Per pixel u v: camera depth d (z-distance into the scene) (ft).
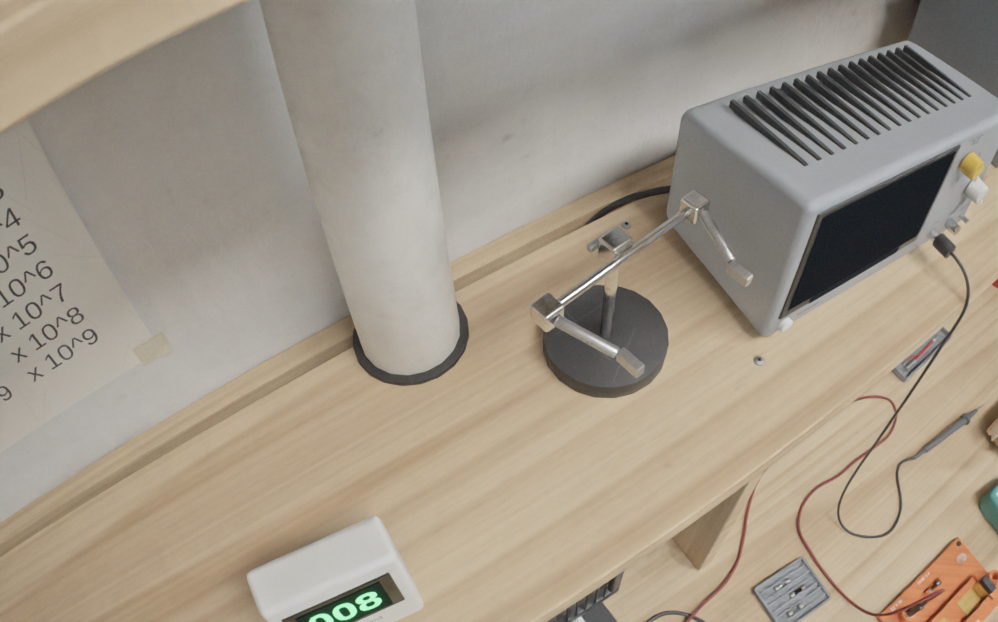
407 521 1.478
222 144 1.265
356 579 1.192
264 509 1.480
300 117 1.070
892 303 1.794
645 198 1.966
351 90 1.018
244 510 1.476
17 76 0.296
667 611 2.497
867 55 1.695
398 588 1.273
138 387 1.545
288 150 1.376
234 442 1.562
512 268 1.830
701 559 2.505
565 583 1.415
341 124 1.064
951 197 1.724
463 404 1.625
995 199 2.034
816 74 1.626
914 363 3.064
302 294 1.690
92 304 1.296
